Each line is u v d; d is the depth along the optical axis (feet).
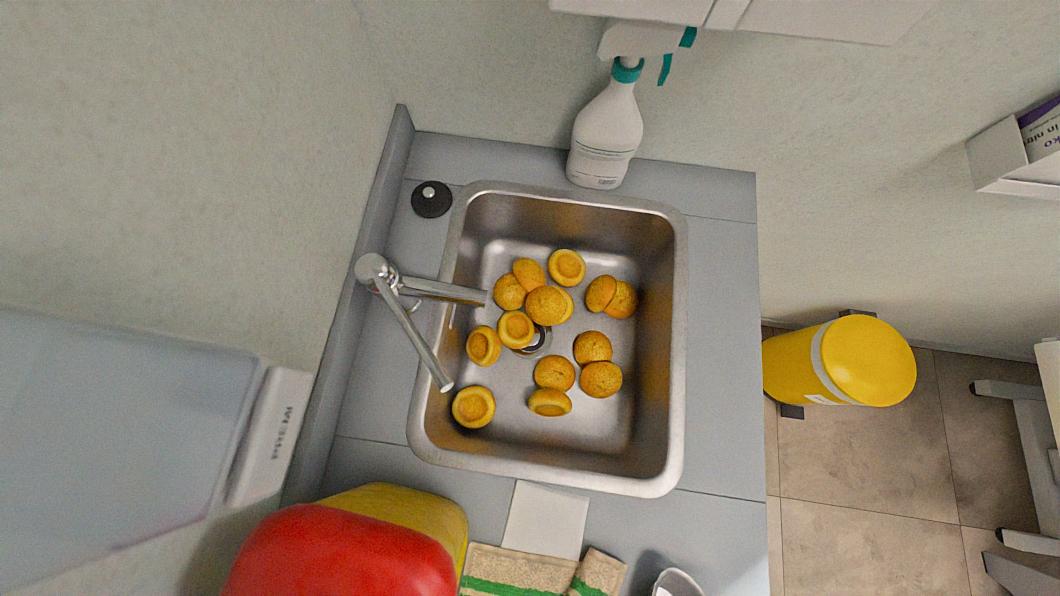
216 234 1.020
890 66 1.425
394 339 1.824
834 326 3.583
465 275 2.177
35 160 0.646
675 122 1.842
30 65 0.624
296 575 0.971
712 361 1.795
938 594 4.025
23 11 0.607
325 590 0.961
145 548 0.942
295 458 1.493
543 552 1.568
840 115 1.666
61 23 0.654
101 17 0.708
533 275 2.310
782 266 3.190
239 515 1.257
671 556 1.570
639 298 2.384
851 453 4.416
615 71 1.396
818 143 1.838
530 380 2.313
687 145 1.981
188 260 0.950
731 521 1.606
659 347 1.959
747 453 1.682
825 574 4.075
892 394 3.376
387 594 0.959
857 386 3.394
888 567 4.094
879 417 4.529
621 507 1.621
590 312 2.434
